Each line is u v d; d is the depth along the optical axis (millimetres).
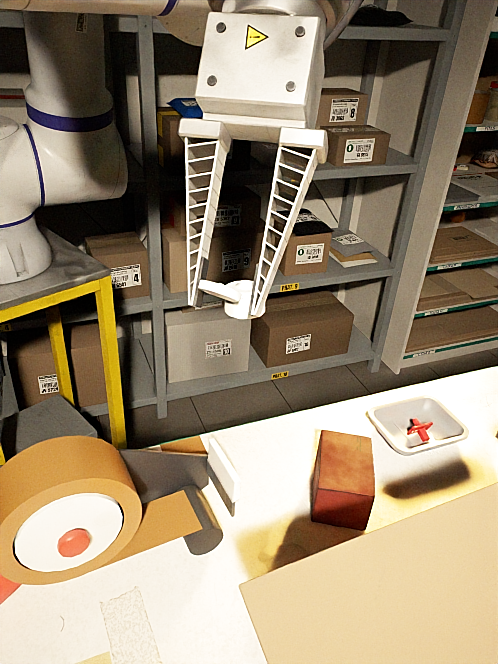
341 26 342
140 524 453
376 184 2143
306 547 482
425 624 304
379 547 331
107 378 1294
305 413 633
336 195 2200
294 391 2095
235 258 1744
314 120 361
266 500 523
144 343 2139
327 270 1923
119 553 429
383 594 312
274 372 2025
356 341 2237
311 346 2068
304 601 302
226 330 1893
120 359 2041
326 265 1895
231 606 433
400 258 1946
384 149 1706
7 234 1036
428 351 2224
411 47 1842
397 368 2208
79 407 1799
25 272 1085
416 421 606
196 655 400
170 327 1811
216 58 326
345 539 491
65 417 1440
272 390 2092
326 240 1840
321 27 336
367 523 493
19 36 1529
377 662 287
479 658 297
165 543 477
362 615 302
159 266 1601
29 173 1001
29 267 1076
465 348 2357
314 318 2027
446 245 2065
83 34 901
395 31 1496
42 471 365
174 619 421
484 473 569
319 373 2202
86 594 435
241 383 1985
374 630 298
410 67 1862
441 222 2367
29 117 999
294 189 335
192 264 350
